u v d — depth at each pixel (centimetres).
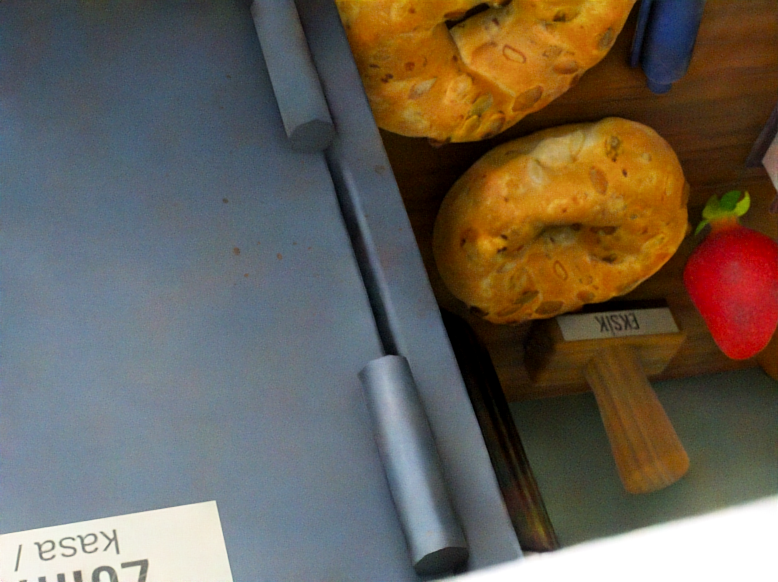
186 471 26.0
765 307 49.6
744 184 51.0
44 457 25.6
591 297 49.4
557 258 48.4
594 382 53.7
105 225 29.0
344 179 31.0
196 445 26.4
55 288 27.8
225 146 30.8
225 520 25.6
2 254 28.1
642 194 44.7
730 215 50.8
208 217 29.6
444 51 38.3
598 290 49.2
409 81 38.1
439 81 38.7
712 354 60.8
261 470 26.3
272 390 27.4
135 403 26.7
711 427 61.4
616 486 58.7
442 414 27.7
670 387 62.3
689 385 62.5
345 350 28.3
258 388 27.4
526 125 44.8
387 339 29.1
